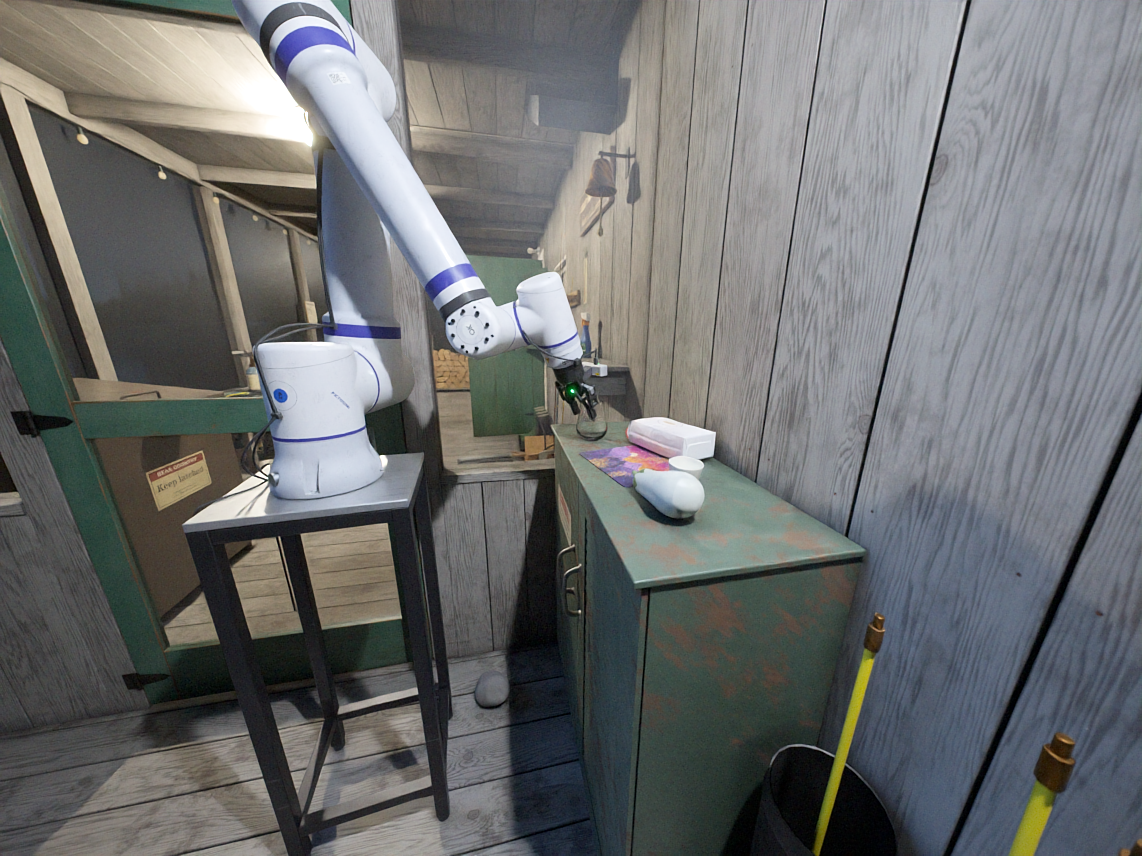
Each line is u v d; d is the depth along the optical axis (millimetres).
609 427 1164
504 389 4254
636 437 952
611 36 1409
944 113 414
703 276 903
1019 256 355
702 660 511
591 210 1834
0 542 1002
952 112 401
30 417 937
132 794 989
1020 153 351
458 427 4770
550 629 1475
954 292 407
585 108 1484
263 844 896
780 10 627
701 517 602
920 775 466
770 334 688
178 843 896
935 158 419
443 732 1023
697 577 464
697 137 899
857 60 500
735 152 761
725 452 848
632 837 588
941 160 413
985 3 370
